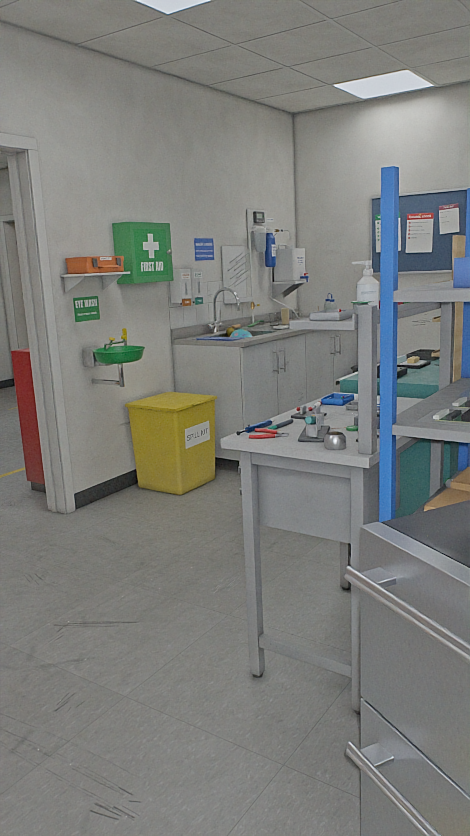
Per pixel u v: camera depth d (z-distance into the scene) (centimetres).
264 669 229.6
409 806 119.0
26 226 357.5
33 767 191.5
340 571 285.0
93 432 404.7
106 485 417.8
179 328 461.3
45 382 376.4
